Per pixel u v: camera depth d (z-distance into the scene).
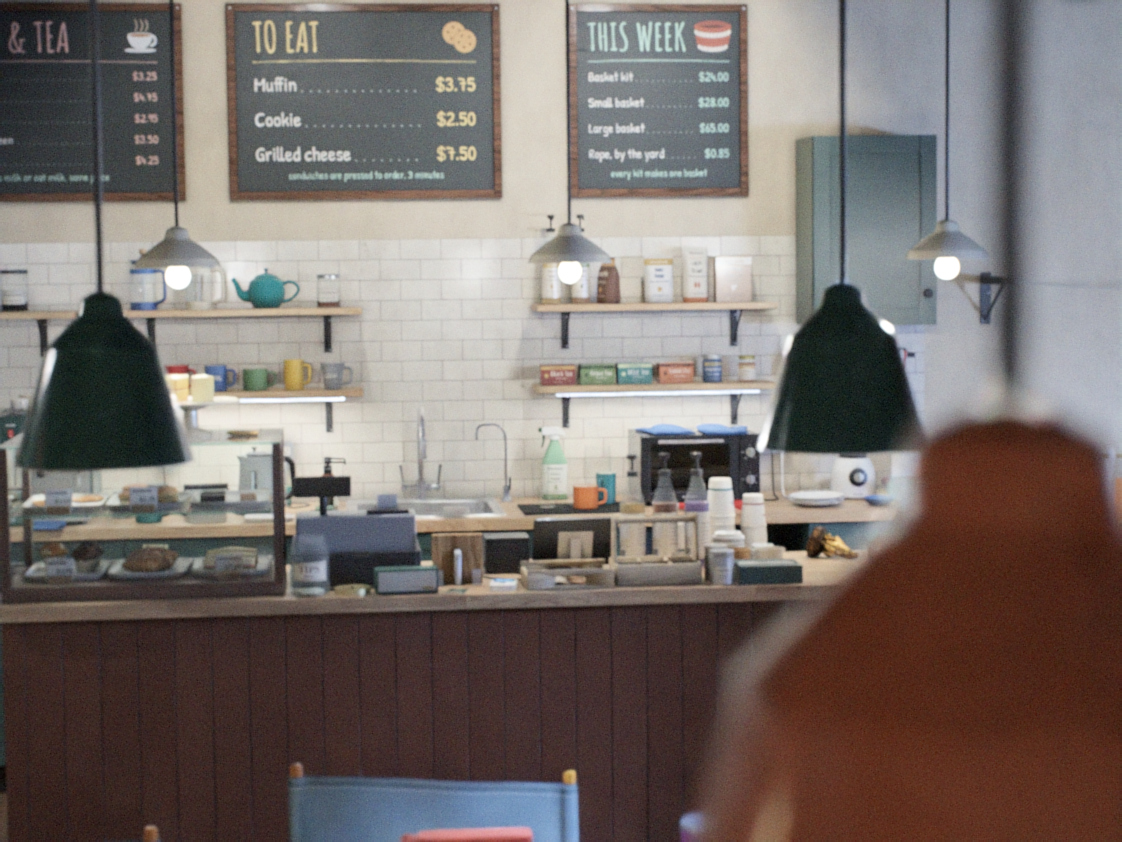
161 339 7.893
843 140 3.303
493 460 8.060
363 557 5.926
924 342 8.207
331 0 7.869
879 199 7.801
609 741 5.952
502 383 8.042
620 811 5.971
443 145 7.940
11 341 7.835
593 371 7.928
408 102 7.914
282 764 5.858
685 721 5.972
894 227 7.804
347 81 7.884
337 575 5.922
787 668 0.625
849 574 0.639
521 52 7.958
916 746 0.577
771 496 8.009
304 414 7.971
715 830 0.628
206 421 7.933
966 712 0.578
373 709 5.874
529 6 7.949
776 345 8.145
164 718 5.814
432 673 5.885
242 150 7.862
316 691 5.853
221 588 5.761
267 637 5.828
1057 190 8.219
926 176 7.773
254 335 7.929
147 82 7.807
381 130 7.911
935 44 8.125
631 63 7.993
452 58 7.920
